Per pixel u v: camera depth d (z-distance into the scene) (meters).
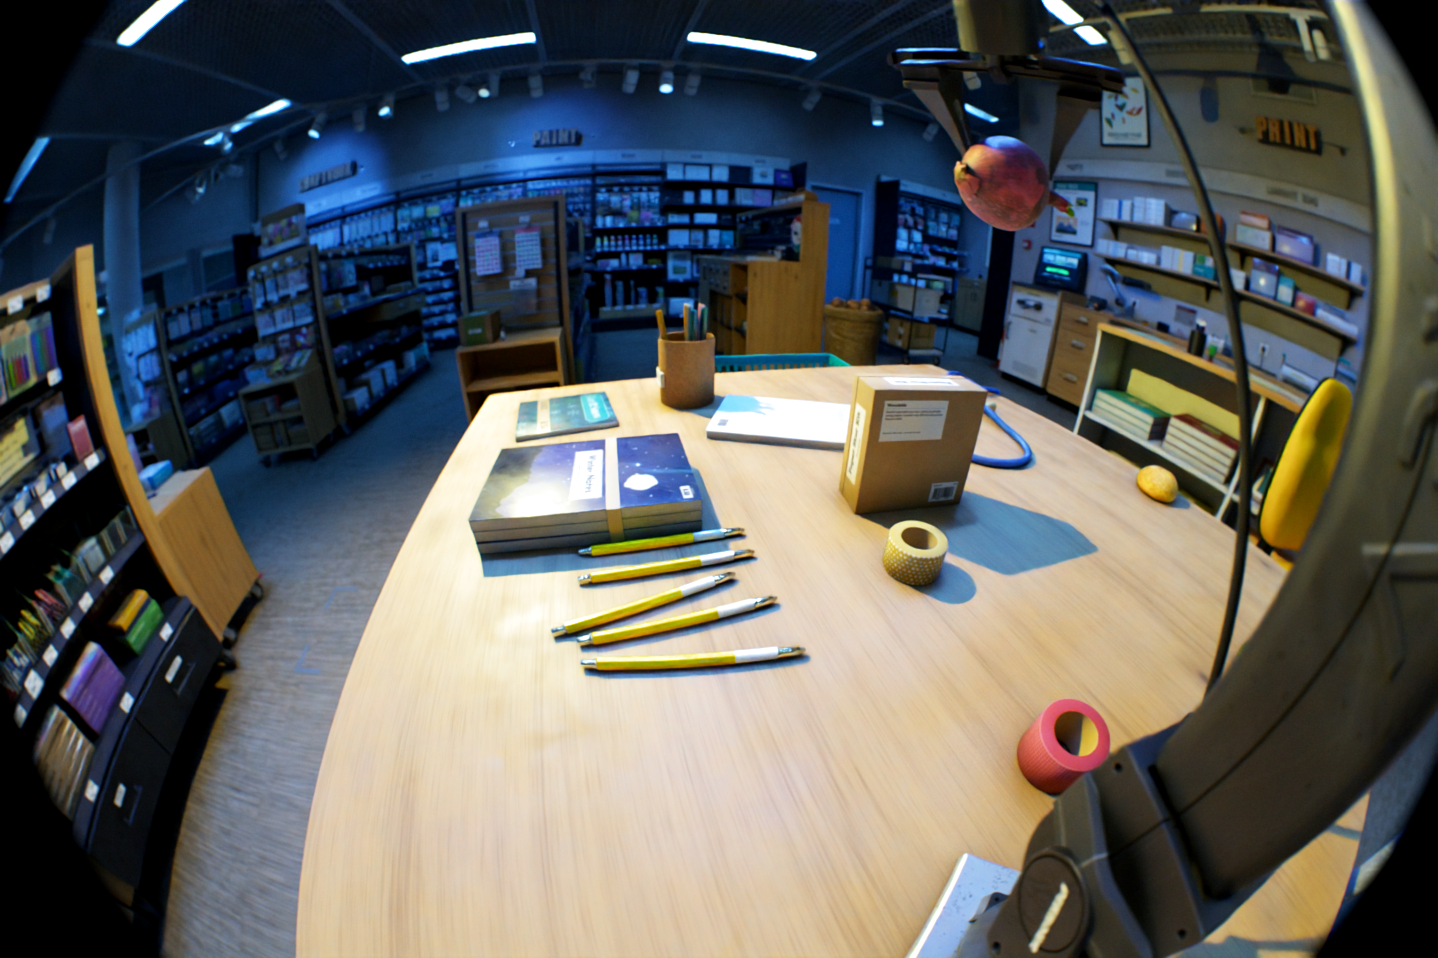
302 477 1.782
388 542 1.409
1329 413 0.383
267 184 3.000
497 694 0.223
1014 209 0.232
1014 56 0.172
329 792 0.124
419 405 2.862
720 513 0.424
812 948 0.103
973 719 0.213
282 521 1.396
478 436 0.573
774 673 0.257
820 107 5.148
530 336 2.213
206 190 2.119
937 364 4.121
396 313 2.938
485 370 2.394
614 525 0.368
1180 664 0.203
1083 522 0.398
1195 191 0.065
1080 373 2.894
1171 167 1.896
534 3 2.293
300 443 1.896
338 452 2.095
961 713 0.218
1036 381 3.457
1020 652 0.255
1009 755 0.184
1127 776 0.056
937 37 2.822
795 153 5.387
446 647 0.249
